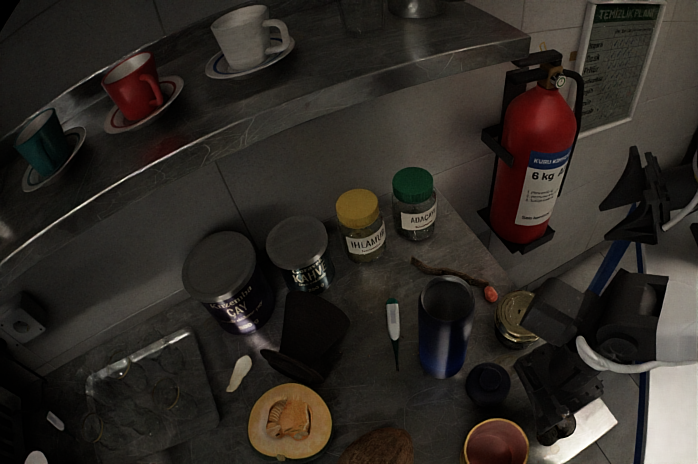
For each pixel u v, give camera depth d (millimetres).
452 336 519
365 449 517
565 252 1648
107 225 554
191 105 348
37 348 607
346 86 352
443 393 650
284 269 693
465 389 653
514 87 796
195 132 319
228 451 594
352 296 757
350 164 757
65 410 610
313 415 580
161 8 374
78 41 331
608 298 391
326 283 758
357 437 612
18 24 251
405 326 720
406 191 726
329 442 557
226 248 656
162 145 314
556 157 772
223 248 656
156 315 741
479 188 1018
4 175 336
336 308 633
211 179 619
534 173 808
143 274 670
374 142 746
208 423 619
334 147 708
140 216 584
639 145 1294
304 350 611
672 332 313
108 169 304
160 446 589
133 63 321
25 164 339
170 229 640
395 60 367
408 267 789
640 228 511
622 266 1822
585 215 1481
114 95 297
